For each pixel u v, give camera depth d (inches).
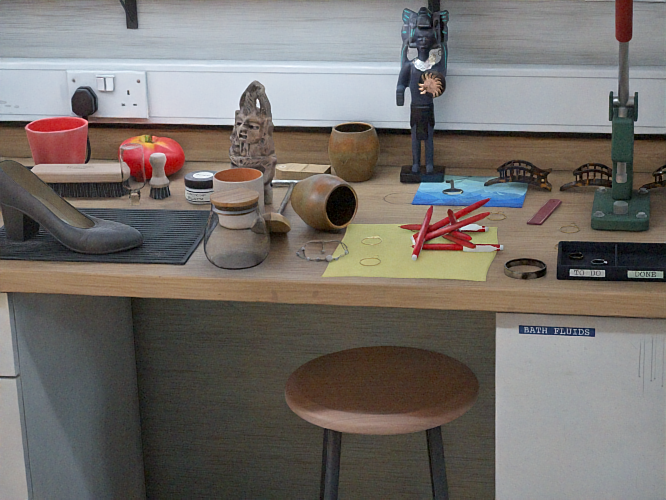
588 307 94.11
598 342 95.58
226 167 118.62
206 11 117.12
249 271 98.53
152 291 98.73
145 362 127.16
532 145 115.23
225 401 127.02
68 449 112.93
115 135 120.61
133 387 126.76
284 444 127.31
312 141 118.04
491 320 120.90
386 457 126.10
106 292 99.30
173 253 101.42
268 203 110.37
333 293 96.66
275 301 97.50
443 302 95.60
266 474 128.46
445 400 106.22
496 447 98.93
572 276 95.46
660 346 94.97
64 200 103.78
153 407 128.32
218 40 117.66
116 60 118.73
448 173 115.68
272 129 107.97
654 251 98.56
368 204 109.75
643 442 97.11
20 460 105.24
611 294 93.62
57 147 114.97
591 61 113.35
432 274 97.04
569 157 115.03
